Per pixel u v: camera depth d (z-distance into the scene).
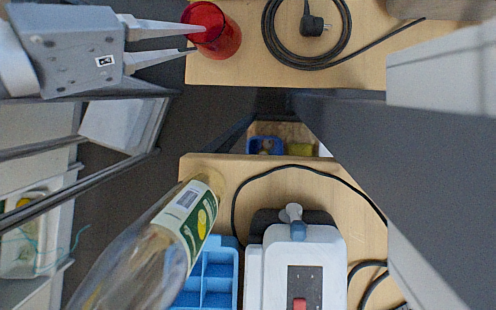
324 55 0.357
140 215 1.201
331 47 0.365
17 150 0.794
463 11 0.311
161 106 1.103
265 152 1.063
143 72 1.268
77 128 1.231
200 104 1.252
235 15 0.370
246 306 0.261
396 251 0.154
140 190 1.212
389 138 0.156
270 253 0.264
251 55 0.364
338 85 0.359
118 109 1.002
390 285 0.333
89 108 1.003
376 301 0.331
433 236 0.110
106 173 0.831
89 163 1.225
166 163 1.224
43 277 1.059
